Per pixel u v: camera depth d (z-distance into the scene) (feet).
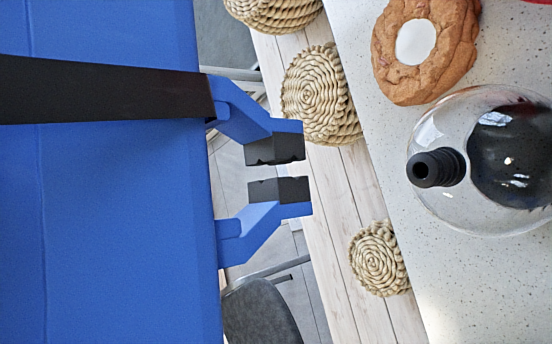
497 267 1.008
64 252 0.248
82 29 0.273
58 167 0.252
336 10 1.366
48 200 0.246
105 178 0.269
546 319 0.936
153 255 0.283
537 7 0.895
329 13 1.393
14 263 0.238
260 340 4.508
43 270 0.244
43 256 0.243
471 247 1.057
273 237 6.736
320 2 1.933
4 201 0.238
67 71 0.238
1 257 0.234
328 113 1.655
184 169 0.308
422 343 1.715
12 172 0.243
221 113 0.369
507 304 0.998
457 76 1.014
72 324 0.246
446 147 0.725
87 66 0.249
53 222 0.246
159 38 0.310
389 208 1.258
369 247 1.641
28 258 0.242
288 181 0.421
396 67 1.111
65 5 0.268
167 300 0.286
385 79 1.152
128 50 0.292
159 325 0.280
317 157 2.141
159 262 0.286
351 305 2.037
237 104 0.384
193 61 0.330
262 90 6.395
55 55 0.260
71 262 0.250
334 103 1.616
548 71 0.885
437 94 1.071
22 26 0.258
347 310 2.064
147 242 0.282
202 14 8.052
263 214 0.393
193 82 0.321
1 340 0.230
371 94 1.275
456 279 1.099
